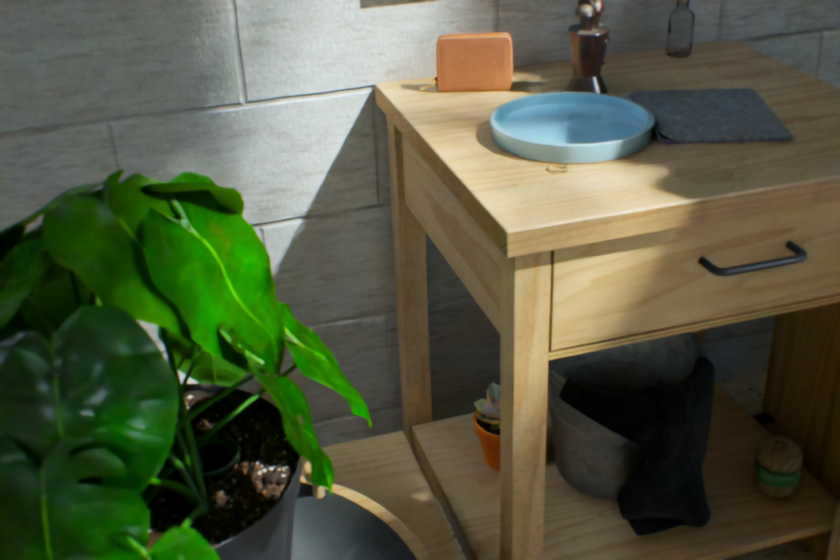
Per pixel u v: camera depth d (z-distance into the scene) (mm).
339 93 1573
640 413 1484
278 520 1019
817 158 1243
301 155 1601
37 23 1401
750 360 2086
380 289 1753
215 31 1476
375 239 1706
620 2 1642
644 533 1568
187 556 825
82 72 1448
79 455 816
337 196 1650
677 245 1189
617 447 1572
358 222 1683
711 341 2031
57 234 846
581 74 1469
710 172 1217
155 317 860
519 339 1184
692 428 1508
